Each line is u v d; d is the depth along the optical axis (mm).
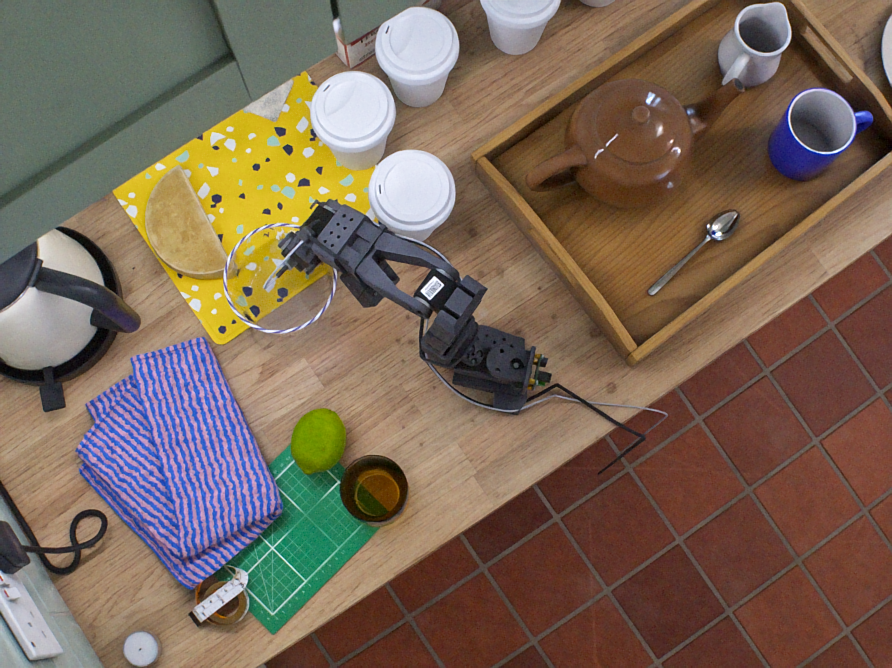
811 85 1405
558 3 1314
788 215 1370
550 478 2221
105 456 1290
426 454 1318
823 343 2280
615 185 1277
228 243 1363
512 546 2196
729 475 2225
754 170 1381
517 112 1402
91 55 663
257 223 1368
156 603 1280
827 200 1374
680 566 2189
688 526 2205
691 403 2253
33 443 1315
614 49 1421
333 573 1287
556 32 1424
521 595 2176
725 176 1379
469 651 2154
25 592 1136
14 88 642
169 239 1334
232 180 1379
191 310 1349
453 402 1330
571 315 1352
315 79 1409
